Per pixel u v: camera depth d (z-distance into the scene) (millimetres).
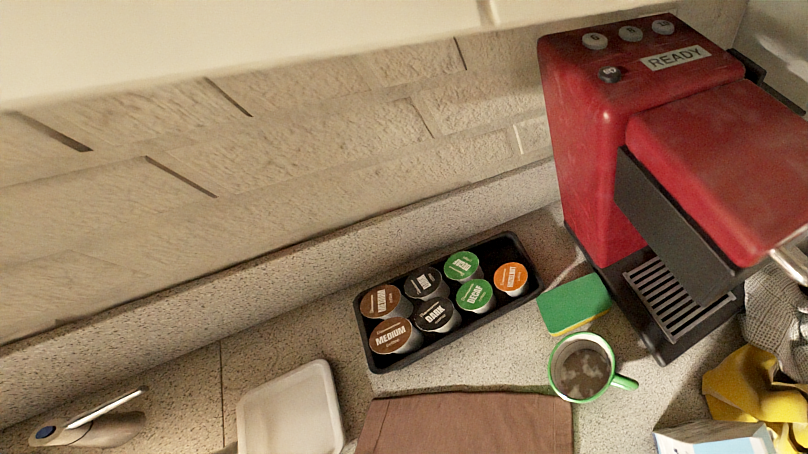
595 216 343
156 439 329
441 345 395
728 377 391
